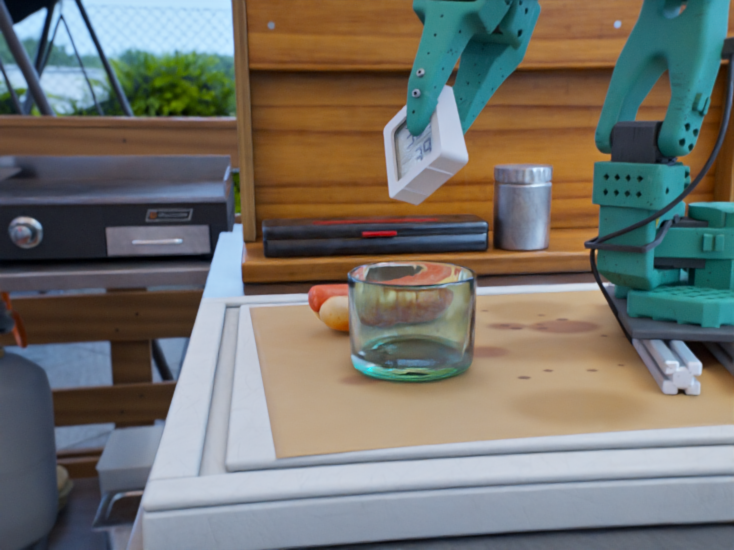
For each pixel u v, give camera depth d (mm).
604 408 482
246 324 669
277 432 449
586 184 1179
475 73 464
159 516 379
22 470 1615
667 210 543
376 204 1144
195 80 5102
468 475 398
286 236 973
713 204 591
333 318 615
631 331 547
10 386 1591
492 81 466
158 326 2203
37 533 1667
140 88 5060
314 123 1112
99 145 2095
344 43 1065
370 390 512
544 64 1104
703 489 413
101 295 2168
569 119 1158
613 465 409
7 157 1873
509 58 467
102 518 1657
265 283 966
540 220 1007
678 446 447
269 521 387
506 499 401
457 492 397
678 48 549
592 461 413
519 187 995
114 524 1632
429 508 396
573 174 1174
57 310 2161
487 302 736
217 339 628
